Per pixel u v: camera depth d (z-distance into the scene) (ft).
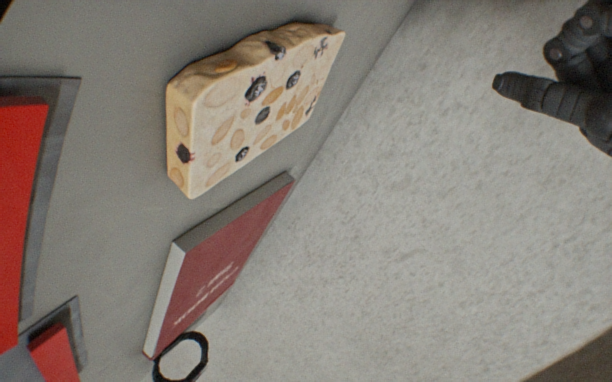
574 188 0.891
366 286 1.302
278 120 0.521
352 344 1.446
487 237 1.045
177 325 0.956
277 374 1.747
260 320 1.633
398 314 1.290
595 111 0.427
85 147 0.290
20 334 0.366
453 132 0.975
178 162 0.401
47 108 0.200
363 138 1.091
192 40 0.316
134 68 0.279
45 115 0.202
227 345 1.832
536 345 1.105
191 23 0.299
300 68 0.457
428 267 1.166
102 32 0.227
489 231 1.036
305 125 0.824
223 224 0.705
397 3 0.753
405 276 1.216
